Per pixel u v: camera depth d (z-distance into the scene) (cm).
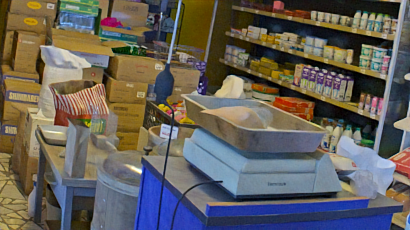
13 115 372.5
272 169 155.7
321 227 158.0
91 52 404.2
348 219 163.4
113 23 501.1
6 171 336.1
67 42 404.3
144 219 170.0
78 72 330.5
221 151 160.9
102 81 439.5
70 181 219.2
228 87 372.8
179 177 162.5
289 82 535.3
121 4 535.8
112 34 484.3
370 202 170.6
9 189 308.0
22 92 375.5
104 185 199.9
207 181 151.8
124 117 424.5
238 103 189.4
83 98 295.1
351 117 520.3
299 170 161.0
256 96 561.7
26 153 313.0
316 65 577.0
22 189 314.4
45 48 312.2
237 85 368.2
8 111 370.3
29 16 456.1
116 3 532.9
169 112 336.4
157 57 476.5
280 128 179.0
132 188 195.2
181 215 148.8
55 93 289.5
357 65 480.1
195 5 724.0
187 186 155.8
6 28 446.3
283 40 560.8
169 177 160.5
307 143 158.2
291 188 158.6
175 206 146.4
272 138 151.0
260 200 155.9
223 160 157.9
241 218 140.7
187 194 149.0
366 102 441.1
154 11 691.6
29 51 405.7
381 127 397.2
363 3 533.4
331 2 573.8
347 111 526.3
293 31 620.4
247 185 150.2
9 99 370.5
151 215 165.8
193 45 726.6
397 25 400.4
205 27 734.0
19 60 401.6
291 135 154.1
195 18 725.4
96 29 485.7
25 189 307.2
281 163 157.2
